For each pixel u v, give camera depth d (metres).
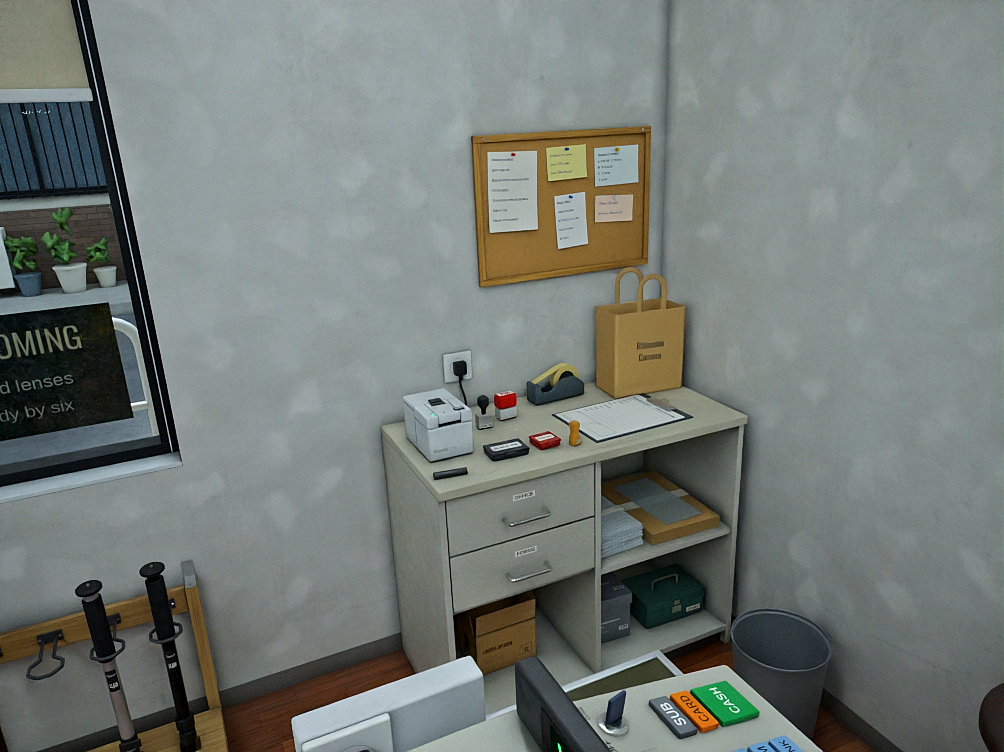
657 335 2.215
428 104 1.922
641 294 2.158
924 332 1.597
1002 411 1.479
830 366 1.837
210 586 2.038
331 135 1.843
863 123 1.641
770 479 2.097
